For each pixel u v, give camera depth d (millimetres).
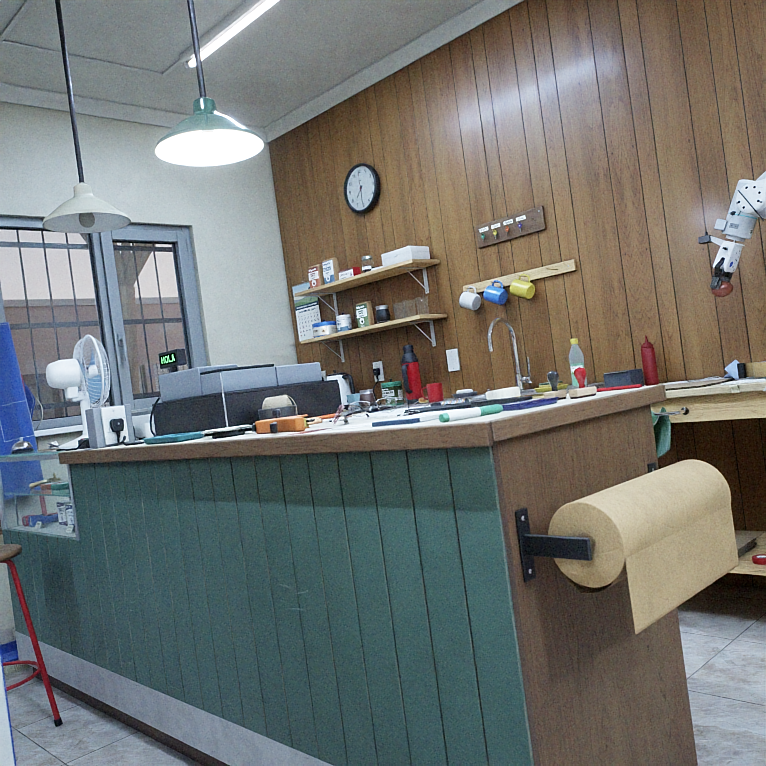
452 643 1342
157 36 3529
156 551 2125
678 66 3031
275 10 3435
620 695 1440
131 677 2327
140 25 3409
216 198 4670
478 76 3731
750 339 2936
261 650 1788
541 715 1266
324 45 3847
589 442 1445
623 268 3283
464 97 3804
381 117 4228
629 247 3254
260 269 4851
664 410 2581
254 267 4820
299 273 4882
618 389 1647
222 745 1962
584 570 1226
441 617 1355
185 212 4512
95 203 2809
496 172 3709
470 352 3936
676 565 1287
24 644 3021
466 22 3719
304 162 4739
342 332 4307
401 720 1459
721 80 2919
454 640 1338
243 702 1869
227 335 4636
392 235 4255
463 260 3910
